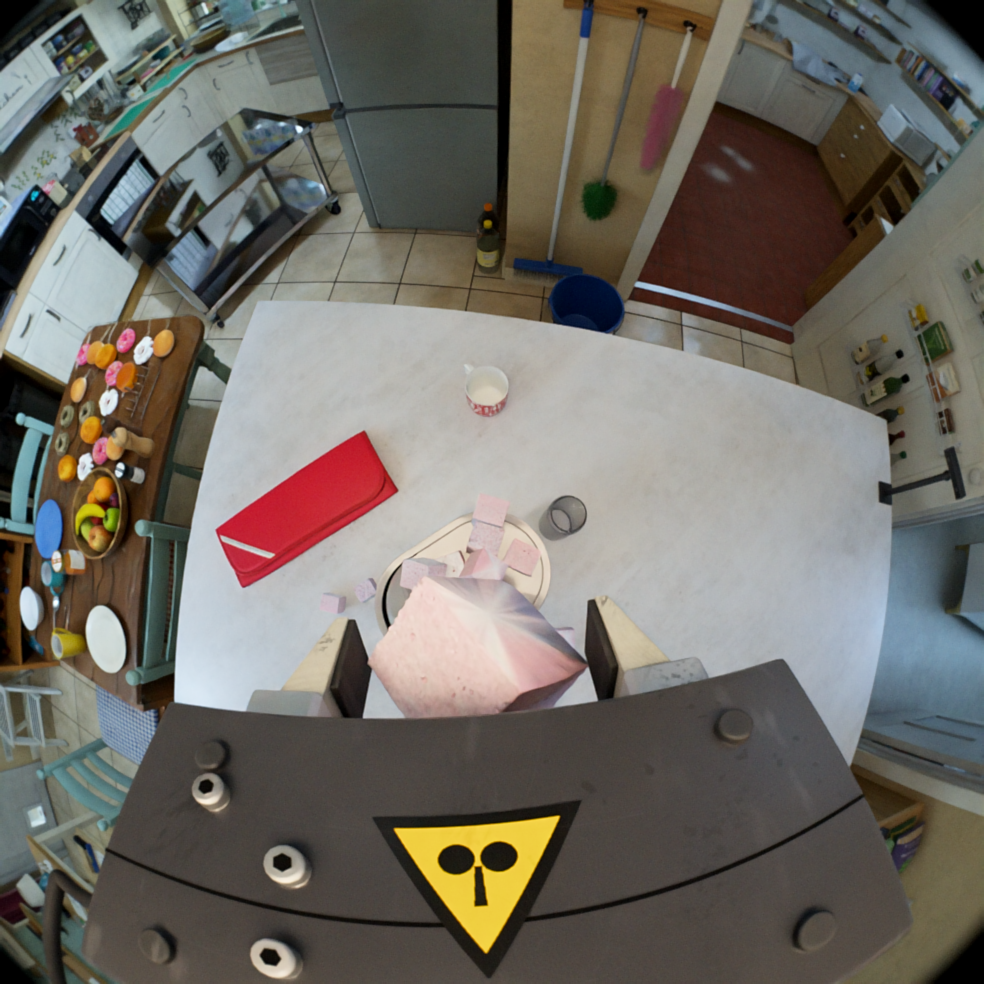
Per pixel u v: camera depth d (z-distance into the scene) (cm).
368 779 5.5
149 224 136.5
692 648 85.6
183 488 181.3
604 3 53.9
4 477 152.1
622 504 91.0
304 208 184.8
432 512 91.5
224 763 5.4
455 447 93.6
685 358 96.3
